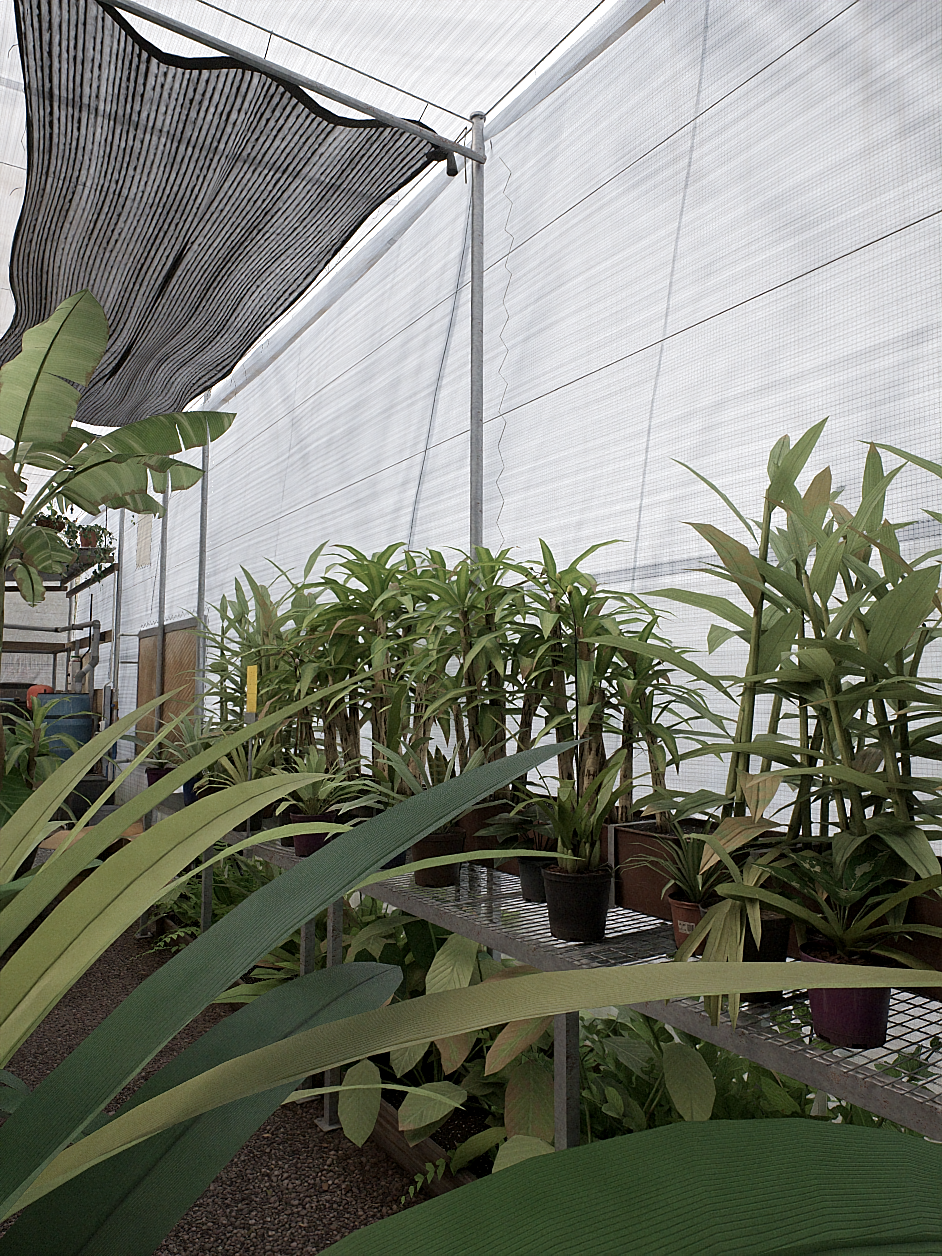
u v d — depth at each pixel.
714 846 1.342
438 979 2.102
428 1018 0.170
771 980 0.145
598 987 0.158
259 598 3.681
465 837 2.376
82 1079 0.178
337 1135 2.354
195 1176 0.245
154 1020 0.182
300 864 0.209
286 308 4.266
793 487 1.738
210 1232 1.931
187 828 0.419
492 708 2.417
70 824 7.491
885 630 1.478
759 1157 0.143
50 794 0.443
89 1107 0.171
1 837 0.423
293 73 2.810
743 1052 1.255
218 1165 0.248
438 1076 2.340
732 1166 0.142
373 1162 2.219
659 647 1.743
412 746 2.629
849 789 1.545
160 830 0.412
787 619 1.645
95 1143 0.206
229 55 2.711
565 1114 1.574
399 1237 0.139
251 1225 1.957
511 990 0.167
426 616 2.620
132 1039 0.181
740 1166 0.142
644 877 1.893
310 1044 0.184
